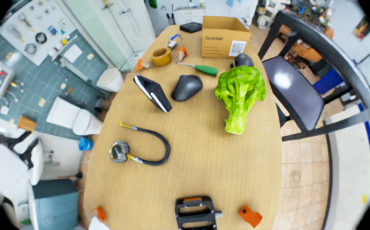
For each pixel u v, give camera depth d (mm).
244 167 194
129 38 1647
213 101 281
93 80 1121
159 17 1786
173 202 181
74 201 586
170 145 243
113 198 189
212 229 129
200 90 304
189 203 163
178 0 1356
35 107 401
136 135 267
